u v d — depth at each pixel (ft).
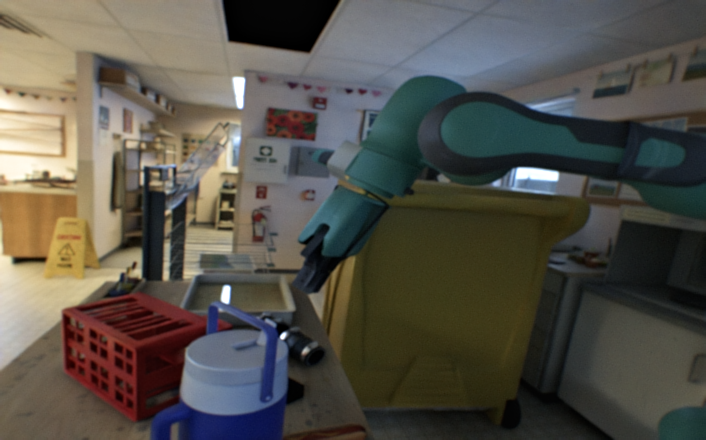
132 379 2.414
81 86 11.727
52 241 11.560
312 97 12.819
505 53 8.749
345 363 5.413
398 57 9.678
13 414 2.412
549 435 6.041
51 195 12.348
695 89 7.055
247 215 13.179
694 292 6.150
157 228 5.763
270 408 1.803
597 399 5.954
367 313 5.356
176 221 7.854
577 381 6.320
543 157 1.259
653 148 1.216
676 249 6.446
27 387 2.692
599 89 8.919
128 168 15.984
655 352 5.185
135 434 2.321
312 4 6.945
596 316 6.070
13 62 13.845
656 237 6.308
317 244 1.665
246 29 8.528
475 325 5.601
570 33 7.322
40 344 3.288
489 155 1.273
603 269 6.744
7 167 20.149
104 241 13.783
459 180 1.587
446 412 6.429
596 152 1.235
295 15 7.515
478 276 5.431
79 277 11.583
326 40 8.815
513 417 5.887
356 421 2.598
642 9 6.135
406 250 5.217
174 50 10.635
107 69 12.120
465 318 5.556
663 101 7.588
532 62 9.241
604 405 5.836
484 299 5.524
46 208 12.395
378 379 5.533
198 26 8.547
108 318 2.679
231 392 1.701
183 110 21.319
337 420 2.593
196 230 20.863
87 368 2.738
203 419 1.723
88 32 9.609
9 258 13.160
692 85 7.108
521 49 8.406
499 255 5.397
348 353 5.384
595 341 6.057
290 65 11.270
